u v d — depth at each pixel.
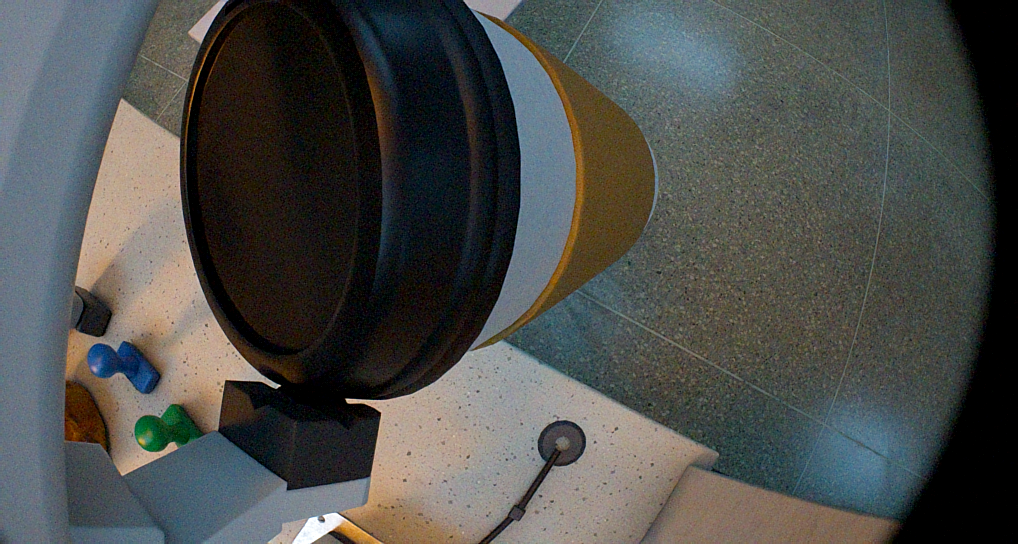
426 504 0.359
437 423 0.382
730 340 1.033
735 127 1.221
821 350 0.974
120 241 0.486
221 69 0.070
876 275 1.003
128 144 0.534
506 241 0.052
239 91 0.066
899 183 1.075
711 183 1.176
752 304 1.053
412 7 0.052
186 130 0.077
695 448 0.343
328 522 0.358
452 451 0.373
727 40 1.326
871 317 0.968
